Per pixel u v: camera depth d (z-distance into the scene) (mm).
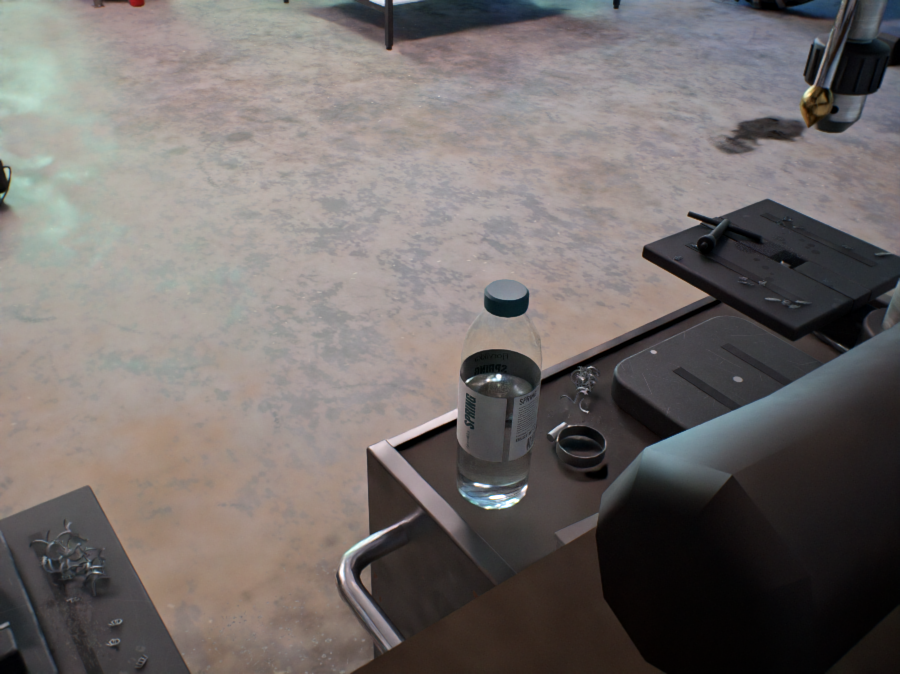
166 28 4663
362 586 708
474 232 2823
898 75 4391
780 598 91
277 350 2243
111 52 4283
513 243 2769
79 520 754
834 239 776
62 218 2811
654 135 3592
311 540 1715
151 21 4767
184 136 3418
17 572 690
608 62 4414
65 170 3118
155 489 1817
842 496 99
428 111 3740
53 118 3531
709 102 3956
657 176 3245
